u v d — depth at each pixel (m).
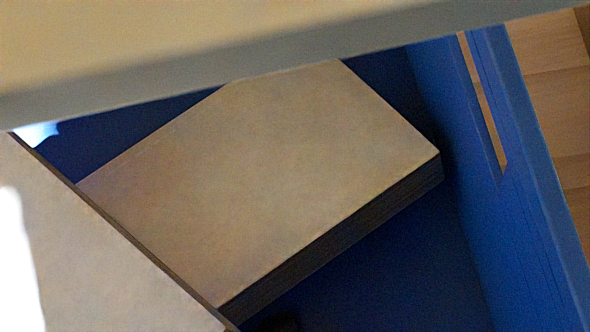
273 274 0.708
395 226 0.762
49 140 0.782
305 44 0.285
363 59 0.799
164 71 0.281
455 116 0.718
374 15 0.281
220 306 0.698
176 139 0.762
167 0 0.107
